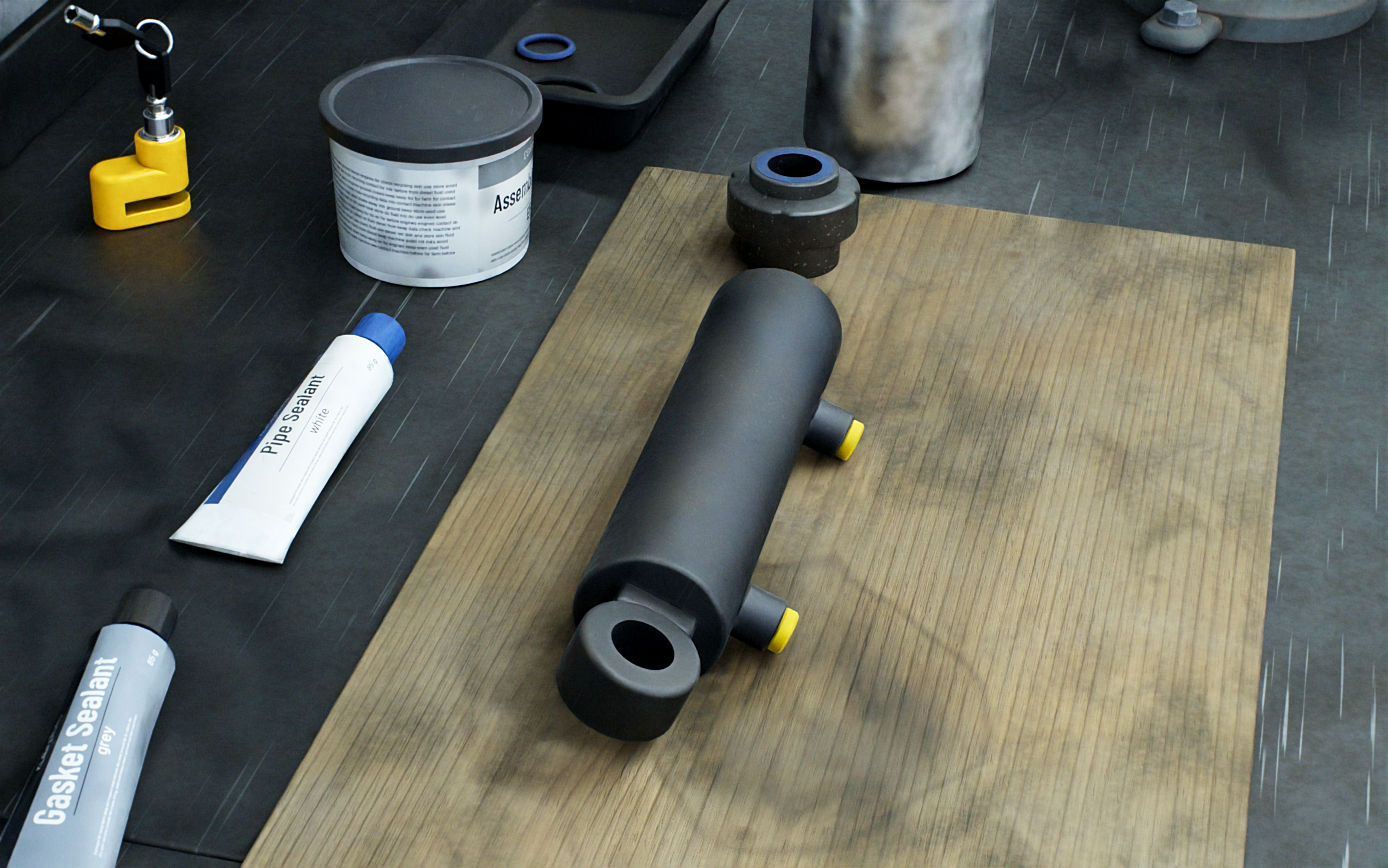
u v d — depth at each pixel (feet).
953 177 4.653
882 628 3.428
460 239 4.213
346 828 3.063
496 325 4.158
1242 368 4.029
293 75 4.945
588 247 4.391
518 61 4.995
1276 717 3.355
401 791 3.122
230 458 3.807
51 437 3.842
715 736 3.227
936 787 3.156
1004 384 3.968
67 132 4.710
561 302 4.228
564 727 3.234
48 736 3.141
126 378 3.989
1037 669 3.362
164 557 3.590
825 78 4.572
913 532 3.621
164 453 3.813
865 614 3.454
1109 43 5.179
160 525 3.655
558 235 4.424
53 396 3.939
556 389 3.920
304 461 3.682
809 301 3.795
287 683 3.359
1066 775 3.182
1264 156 4.760
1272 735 3.323
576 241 4.408
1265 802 3.210
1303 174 4.702
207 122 4.761
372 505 3.712
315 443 3.709
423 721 3.237
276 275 4.278
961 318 4.138
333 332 4.125
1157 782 3.175
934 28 4.452
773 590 3.494
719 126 4.805
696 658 3.168
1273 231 4.509
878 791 3.147
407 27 5.151
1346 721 3.352
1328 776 3.256
